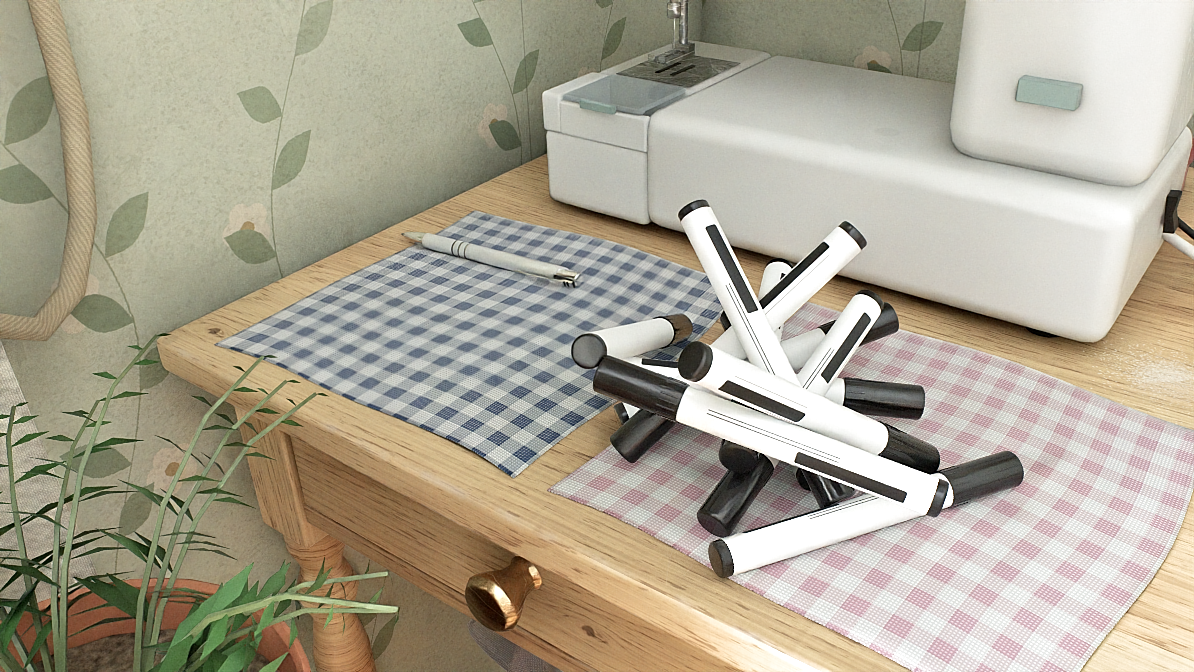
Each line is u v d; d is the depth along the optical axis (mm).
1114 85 493
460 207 738
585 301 609
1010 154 541
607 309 599
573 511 446
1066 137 517
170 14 562
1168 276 614
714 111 639
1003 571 404
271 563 742
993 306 554
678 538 427
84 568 516
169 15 562
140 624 327
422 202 762
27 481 483
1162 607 384
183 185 599
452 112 761
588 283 628
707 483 458
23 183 524
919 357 543
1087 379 521
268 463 621
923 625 381
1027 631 376
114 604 329
